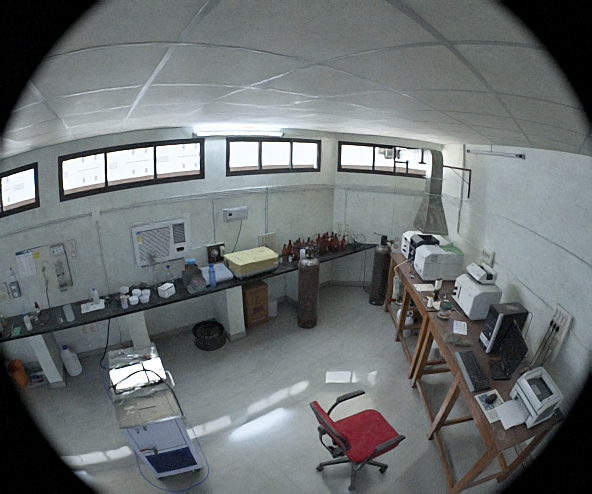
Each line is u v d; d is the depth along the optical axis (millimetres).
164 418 1359
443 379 2743
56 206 2207
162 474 1438
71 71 523
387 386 2753
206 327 3499
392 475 1670
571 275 1454
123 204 2744
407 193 4554
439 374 2834
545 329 1721
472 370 1639
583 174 1248
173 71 847
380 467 1772
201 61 788
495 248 2770
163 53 642
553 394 989
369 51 703
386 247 4196
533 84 549
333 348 3443
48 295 2295
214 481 1606
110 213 2667
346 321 4034
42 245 2166
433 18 405
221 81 1102
